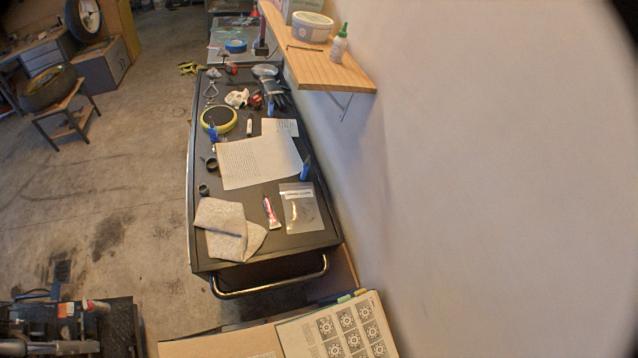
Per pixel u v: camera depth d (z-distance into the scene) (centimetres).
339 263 80.2
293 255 63.6
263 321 105.7
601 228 11.5
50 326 64.3
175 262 126.1
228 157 72.5
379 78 44.9
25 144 127.5
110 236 120.7
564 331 14.4
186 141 175.7
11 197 100.2
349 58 52.3
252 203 66.0
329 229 67.1
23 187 109.2
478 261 28.6
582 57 10.1
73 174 132.5
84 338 69.5
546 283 17.8
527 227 20.7
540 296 18.5
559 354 14.2
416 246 42.9
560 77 13.3
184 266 126.5
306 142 82.6
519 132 20.1
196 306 116.3
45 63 118.2
